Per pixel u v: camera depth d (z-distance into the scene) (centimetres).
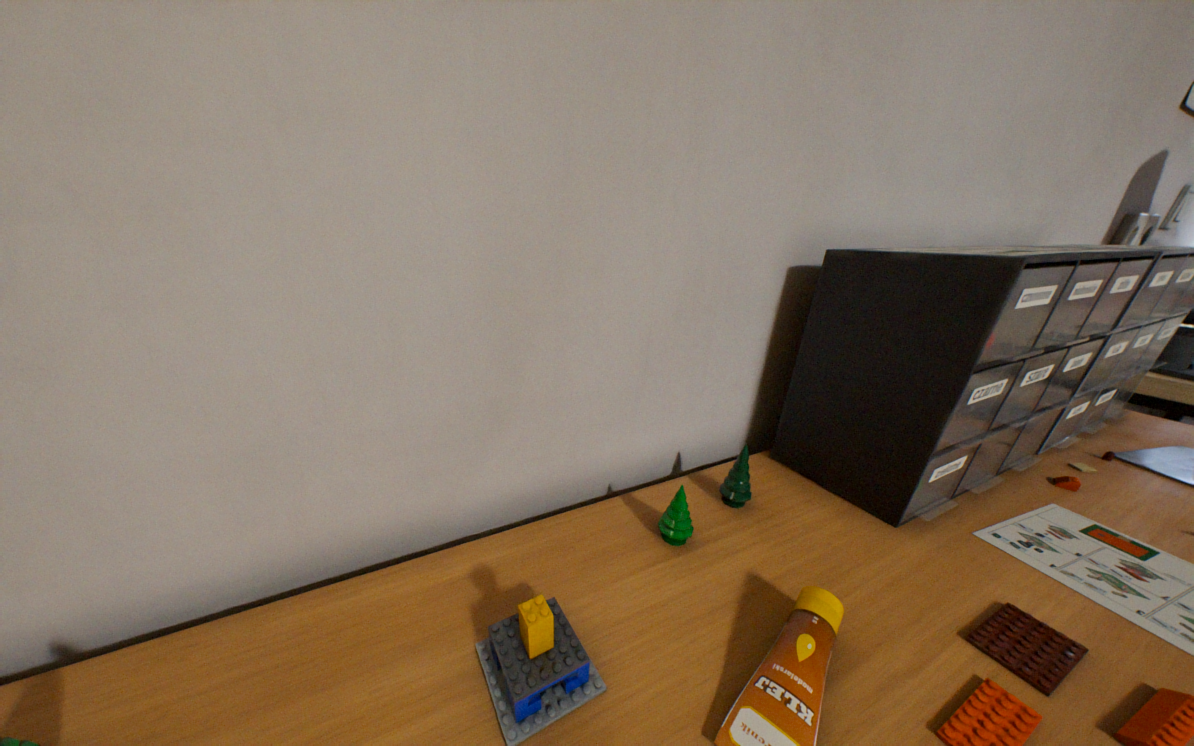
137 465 23.8
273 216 22.0
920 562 32.5
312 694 23.0
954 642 26.1
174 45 18.2
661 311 36.3
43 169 18.0
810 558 32.8
